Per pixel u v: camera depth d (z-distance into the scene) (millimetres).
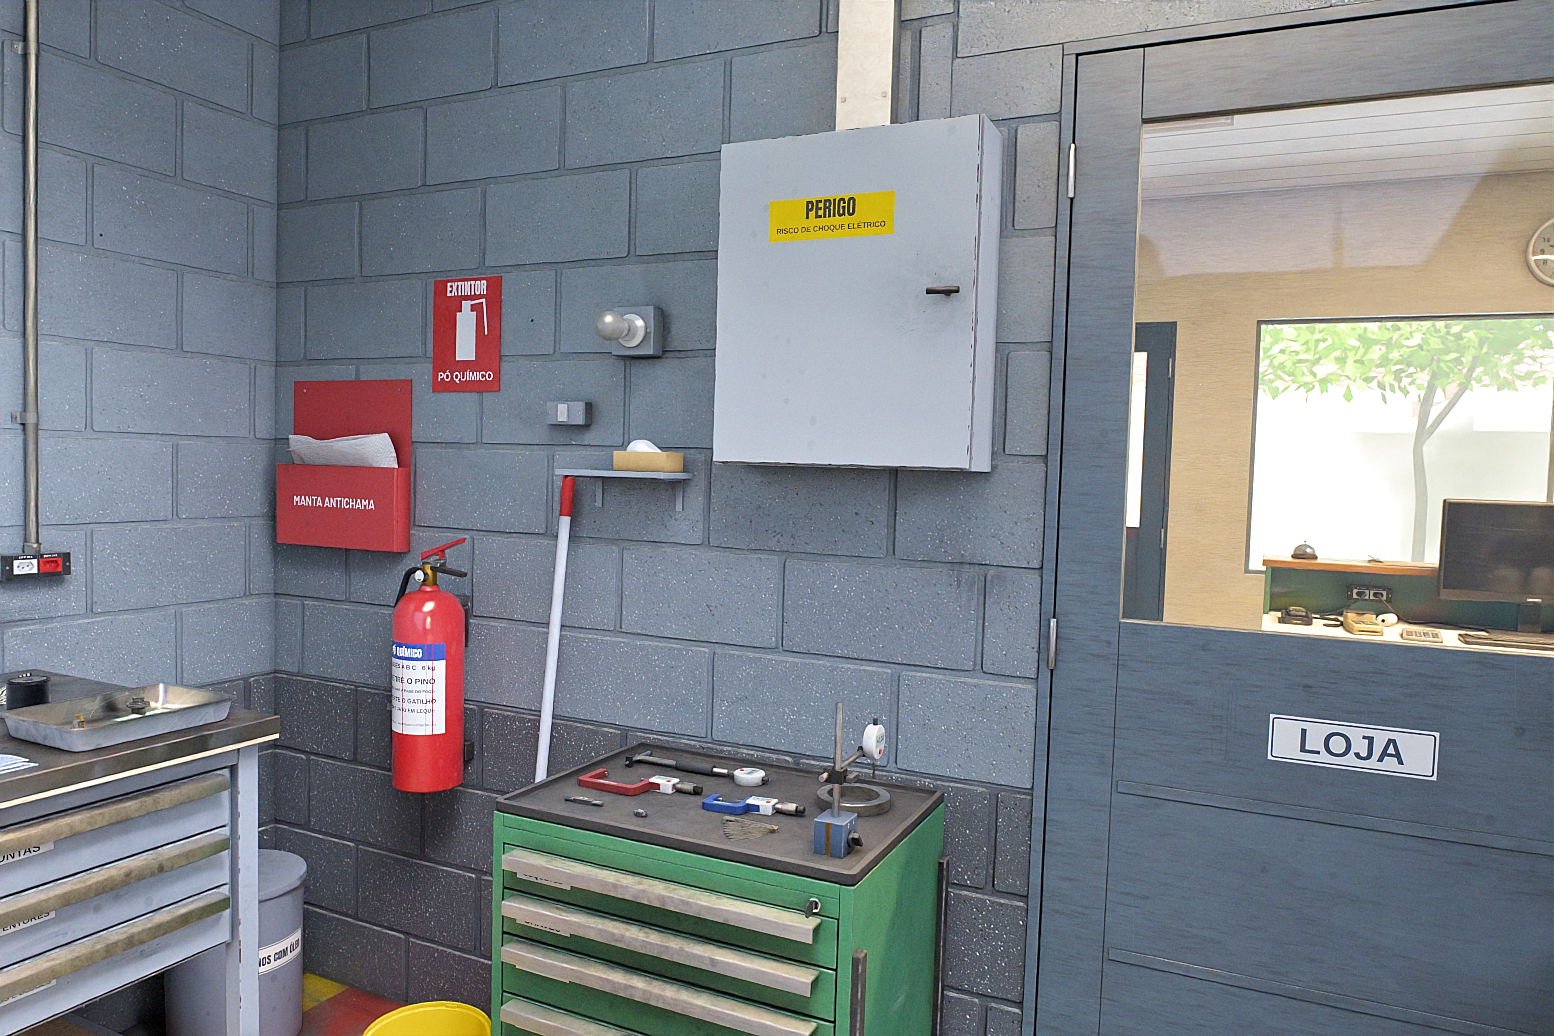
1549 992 1567
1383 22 1619
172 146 2423
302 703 2706
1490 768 1592
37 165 2132
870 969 1597
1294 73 1675
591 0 2250
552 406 2280
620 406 2253
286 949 2361
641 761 2100
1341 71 1647
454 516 2463
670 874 1648
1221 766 1759
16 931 1525
